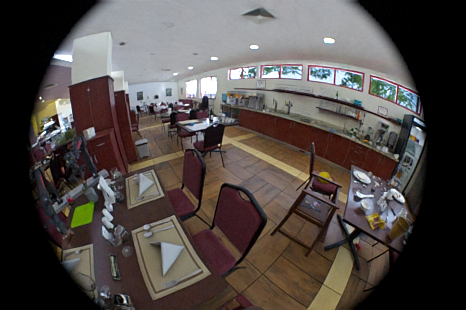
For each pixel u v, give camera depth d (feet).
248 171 8.272
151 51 8.083
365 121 6.790
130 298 0.719
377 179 3.147
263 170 8.419
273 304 1.900
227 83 19.139
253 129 14.914
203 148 7.240
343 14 1.770
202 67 18.194
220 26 5.391
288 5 2.679
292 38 5.735
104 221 1.554
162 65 13.919
